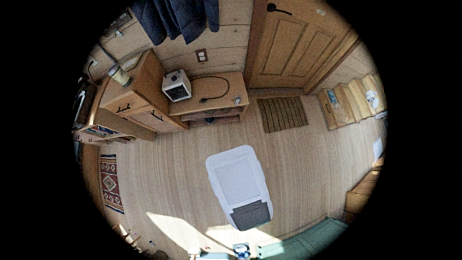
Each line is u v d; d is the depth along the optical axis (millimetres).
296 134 1093
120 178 884
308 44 591
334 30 364
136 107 459
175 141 1073
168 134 1095
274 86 1241
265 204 459
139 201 817
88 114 317
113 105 362
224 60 679
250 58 660
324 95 1089
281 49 685
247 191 494
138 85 367
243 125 1126
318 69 868
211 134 1098
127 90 321
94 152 854
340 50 491
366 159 908
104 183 807
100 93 363
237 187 502
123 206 747
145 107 489
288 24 447
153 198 855
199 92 735
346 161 948
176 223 774
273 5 323
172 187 919
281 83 1180
